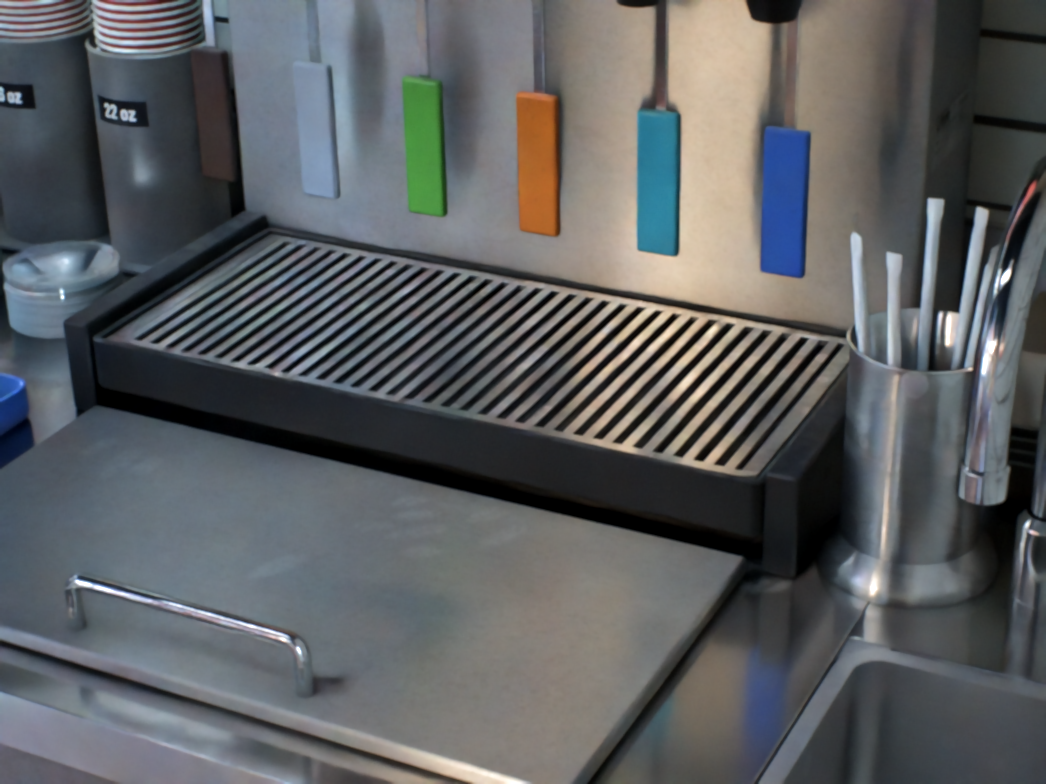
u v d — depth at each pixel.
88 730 1.126
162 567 1.239
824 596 1.219
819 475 1.244
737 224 1.419
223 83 1.433
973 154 1.480
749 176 1.399
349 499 1.310
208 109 1.449
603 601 1.194
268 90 1.558
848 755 1.182
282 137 1.571
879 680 1.166
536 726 1.084
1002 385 0.943
